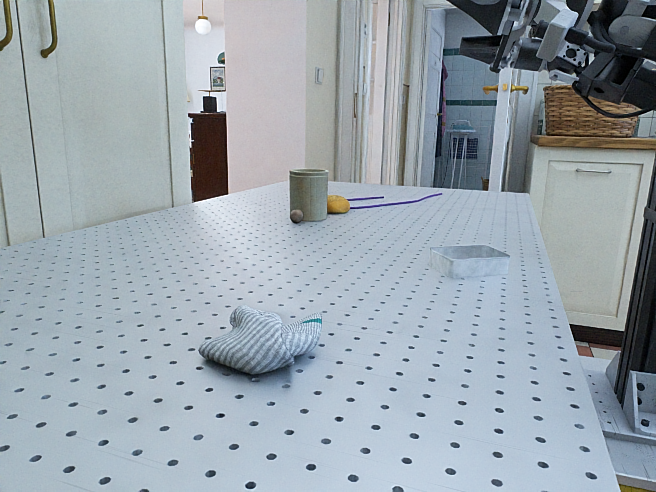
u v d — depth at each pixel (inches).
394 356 16.45
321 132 104.49
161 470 10.85
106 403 13.37
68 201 39.63
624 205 76.49
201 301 21.12
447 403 13.72
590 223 78.62
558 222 80.14
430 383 14.77
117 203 44.86
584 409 13.57
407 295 22.42
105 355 16.09
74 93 39.23
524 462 11.36
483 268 25.43
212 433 12.17
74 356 15.98
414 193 56.72
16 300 20.78
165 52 49.04
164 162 50.65
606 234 78.20
